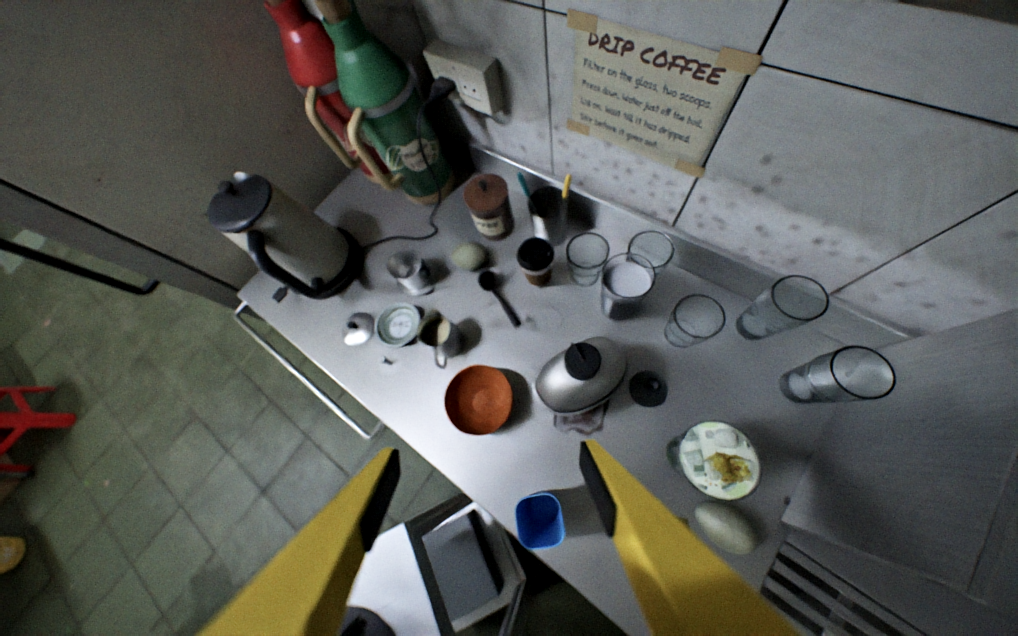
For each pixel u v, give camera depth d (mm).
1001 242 323
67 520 1598
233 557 1420
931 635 416
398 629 567
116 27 488
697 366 562
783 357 545
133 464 1639
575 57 420
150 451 1648
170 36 533
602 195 608
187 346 1822
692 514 496
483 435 580
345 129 663
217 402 1678
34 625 1460
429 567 628
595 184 595
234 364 1736
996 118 261
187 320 1881
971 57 244
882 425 413
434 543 1088
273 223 560
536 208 650
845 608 437
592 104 462
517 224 711
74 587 1487
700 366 561
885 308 458
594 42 391
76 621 1440
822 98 313
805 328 554
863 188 354
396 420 614
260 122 684
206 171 656
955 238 343
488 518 1178
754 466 405
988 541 260
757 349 555
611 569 490
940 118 279
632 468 528
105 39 486
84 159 527
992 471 284
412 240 741
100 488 1625
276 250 591
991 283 357
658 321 597
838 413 497
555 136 556
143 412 1728
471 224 730
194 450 1612
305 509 1437
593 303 627
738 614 63
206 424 1648
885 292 438
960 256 353
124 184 576
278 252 596
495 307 656
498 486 550
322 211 813
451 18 484
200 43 562
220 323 1837
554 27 407
